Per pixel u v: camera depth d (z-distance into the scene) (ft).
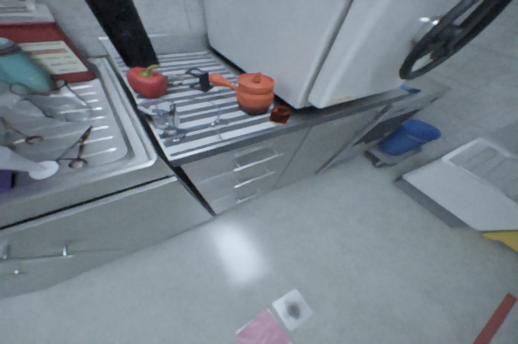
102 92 1.431
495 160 3.667
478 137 3.862
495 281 3.315
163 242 3.235
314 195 4.150
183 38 1.895
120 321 2.537
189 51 2.034
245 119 1.335
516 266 3.525
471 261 3.509
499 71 3.244
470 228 3.966
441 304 3.010
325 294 2.954
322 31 0.882
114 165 0.981
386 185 4.528
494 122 3.604
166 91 1.477
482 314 2.972
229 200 2.817
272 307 2.786
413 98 2.322
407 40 0.935
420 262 3.411
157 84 1.252
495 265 3.501
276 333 2.596
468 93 3.692
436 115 4.298
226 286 2.904
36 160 0.979
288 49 1.115
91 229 1.423
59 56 1.286
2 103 1.245
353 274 3.179
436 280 3.237
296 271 3.130
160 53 1.924
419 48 0.811
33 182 0.879
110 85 1.469
